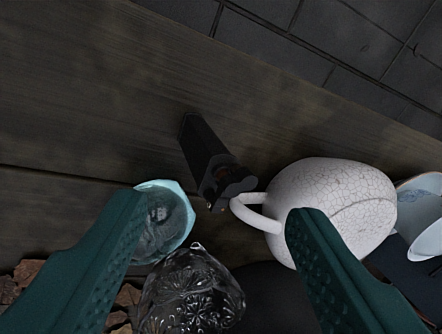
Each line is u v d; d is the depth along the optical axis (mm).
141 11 142
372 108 1221
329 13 906
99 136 179
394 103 1237
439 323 830
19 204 195
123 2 138
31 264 231
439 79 1218
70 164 186
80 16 136
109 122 175
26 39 136
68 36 140
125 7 139
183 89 174
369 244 215
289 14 874
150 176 210
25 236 215
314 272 67
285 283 301
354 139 244
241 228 283
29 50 140
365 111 227
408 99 1251
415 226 265
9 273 235
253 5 830
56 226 216
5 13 128
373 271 2461
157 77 165
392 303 51
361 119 231
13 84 147
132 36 148
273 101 197
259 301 279
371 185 183
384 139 255
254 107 196
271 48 928
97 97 163
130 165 199
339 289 56
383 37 1014
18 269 228
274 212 210
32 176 184
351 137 242
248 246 308
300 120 214
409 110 1292
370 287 54
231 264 323
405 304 51
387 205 187
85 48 146
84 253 55
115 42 147
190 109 184
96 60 150
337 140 239
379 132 247
